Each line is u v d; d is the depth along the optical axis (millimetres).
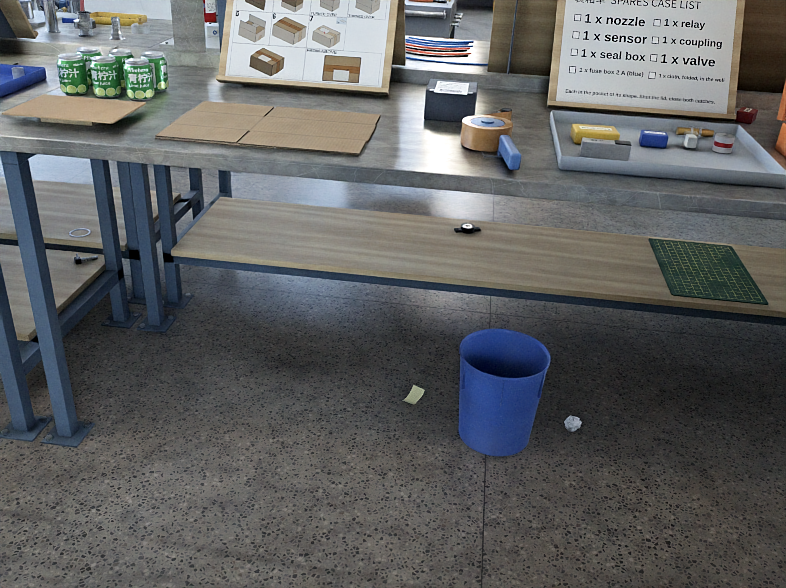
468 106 1769
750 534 1814
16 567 1635
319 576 1649
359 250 2609
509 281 2451
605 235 2818
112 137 1577
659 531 1810
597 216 3575
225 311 2640
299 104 1876
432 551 1725
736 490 1948
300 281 2863
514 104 1969
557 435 2114
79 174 3771
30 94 1849
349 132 1657
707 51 1888
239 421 2108
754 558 1748
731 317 2405
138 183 2291
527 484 1934
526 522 1817
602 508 1869
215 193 3623
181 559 1673
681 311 2419
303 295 2767
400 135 1679
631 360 2474
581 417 2192
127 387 2225
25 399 1993
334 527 1776
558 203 3703
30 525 1741
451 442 2068
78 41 2450
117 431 2048
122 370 2300
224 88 1986
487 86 2103
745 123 1898
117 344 2426
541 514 1842
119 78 1847
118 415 2108
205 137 1580
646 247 2737
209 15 4994
